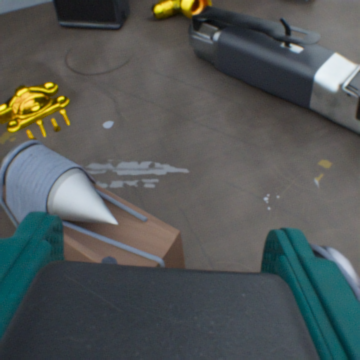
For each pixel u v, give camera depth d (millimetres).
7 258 111
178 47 400
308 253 127
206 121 335
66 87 376
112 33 425
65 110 350
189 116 340
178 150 318
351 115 301
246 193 289
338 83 297
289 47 323
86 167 315
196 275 52
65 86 377
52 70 394
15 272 107
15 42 433
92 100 362
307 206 278
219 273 53
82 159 320
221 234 271
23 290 102
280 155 307
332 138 314
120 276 51
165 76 374
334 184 287
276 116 332
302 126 323
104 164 316
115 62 393
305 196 283
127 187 300
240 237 268
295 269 118
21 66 404
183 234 273
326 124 323
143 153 319
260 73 334
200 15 353
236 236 269
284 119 330
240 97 349
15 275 105
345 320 95
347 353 85
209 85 361
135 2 461
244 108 341
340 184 287
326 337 91
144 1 461
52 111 355
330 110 311
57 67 397
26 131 345
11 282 102
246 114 336
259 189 290
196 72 374
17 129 345
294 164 301
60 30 438
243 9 434
